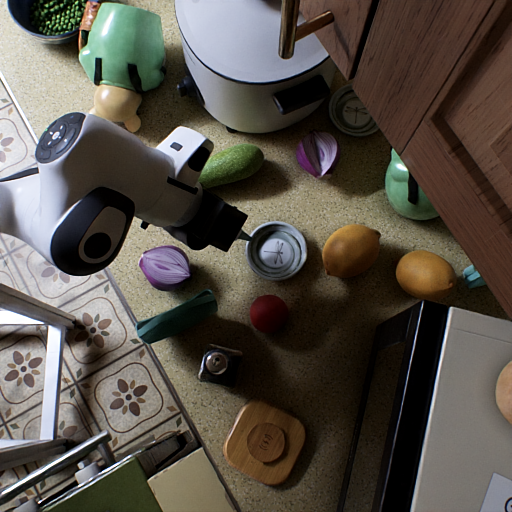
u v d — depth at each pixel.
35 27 1.058
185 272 0.940
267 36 0.843
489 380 0.671
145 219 0.766
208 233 0.772
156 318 0.843
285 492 0.905
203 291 0.895
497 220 0.398
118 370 1.834
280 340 0.957
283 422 0.916
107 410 1.807
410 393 0.669
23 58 1.065
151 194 0.730
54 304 1.878
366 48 0.437
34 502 0.981
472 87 0.360
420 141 0.437
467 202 0.420
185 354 0.950
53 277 1.897
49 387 1.686
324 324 0.963
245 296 0.972
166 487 0.905
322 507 0.901
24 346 1.848
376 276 0.982
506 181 0.371
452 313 0.688
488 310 0.971
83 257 0.688
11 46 1.070
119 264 0.982
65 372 1.831
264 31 0.842
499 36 0.314
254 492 0.905
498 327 0.685
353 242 0.921
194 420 0.927
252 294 0.973
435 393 0.668
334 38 0.477
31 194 0.726
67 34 1.007
